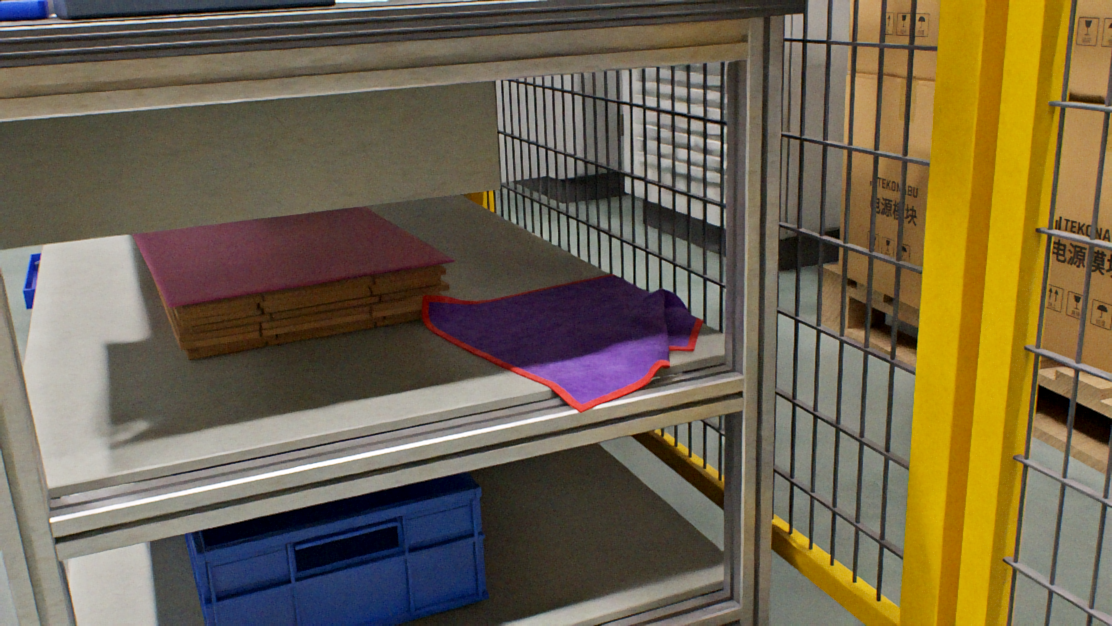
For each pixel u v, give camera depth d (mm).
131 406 1080
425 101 998
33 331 1337
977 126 867
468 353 1188
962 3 857
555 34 936
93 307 1428
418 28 876
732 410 1126
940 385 953
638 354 1126
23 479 862
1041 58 807
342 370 1154
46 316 1397
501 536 1358
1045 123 826
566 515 1403
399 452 987
